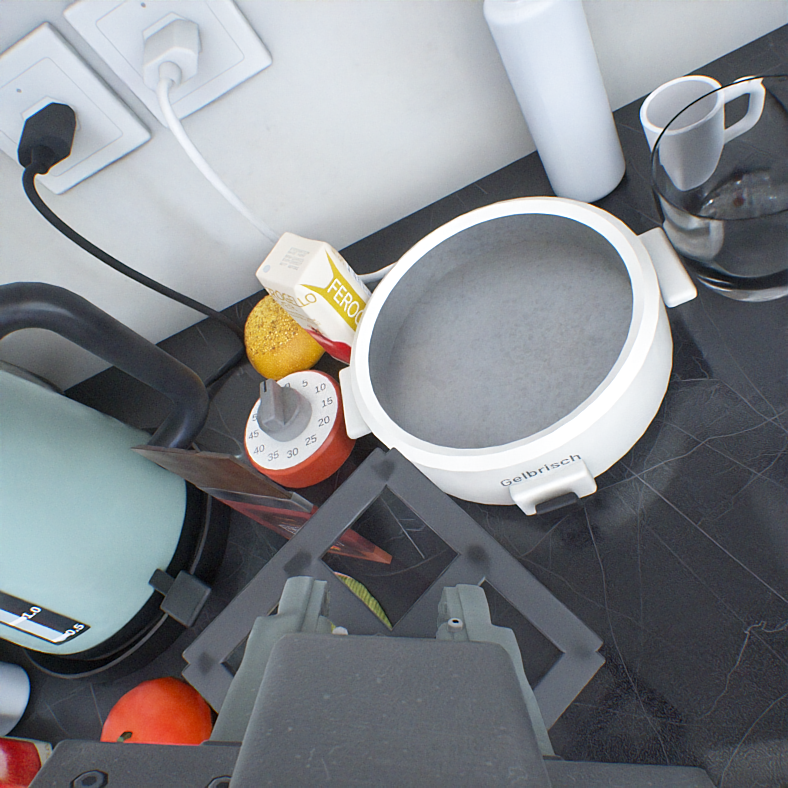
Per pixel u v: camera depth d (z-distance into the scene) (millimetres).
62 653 441
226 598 449
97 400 617
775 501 330
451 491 384
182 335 605
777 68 451
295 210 526
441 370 412
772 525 326
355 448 459
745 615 313
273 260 419
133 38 400
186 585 415
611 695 322
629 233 365
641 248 357
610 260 393
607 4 436
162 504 440
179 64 382
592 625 340
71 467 393
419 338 432
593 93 402
